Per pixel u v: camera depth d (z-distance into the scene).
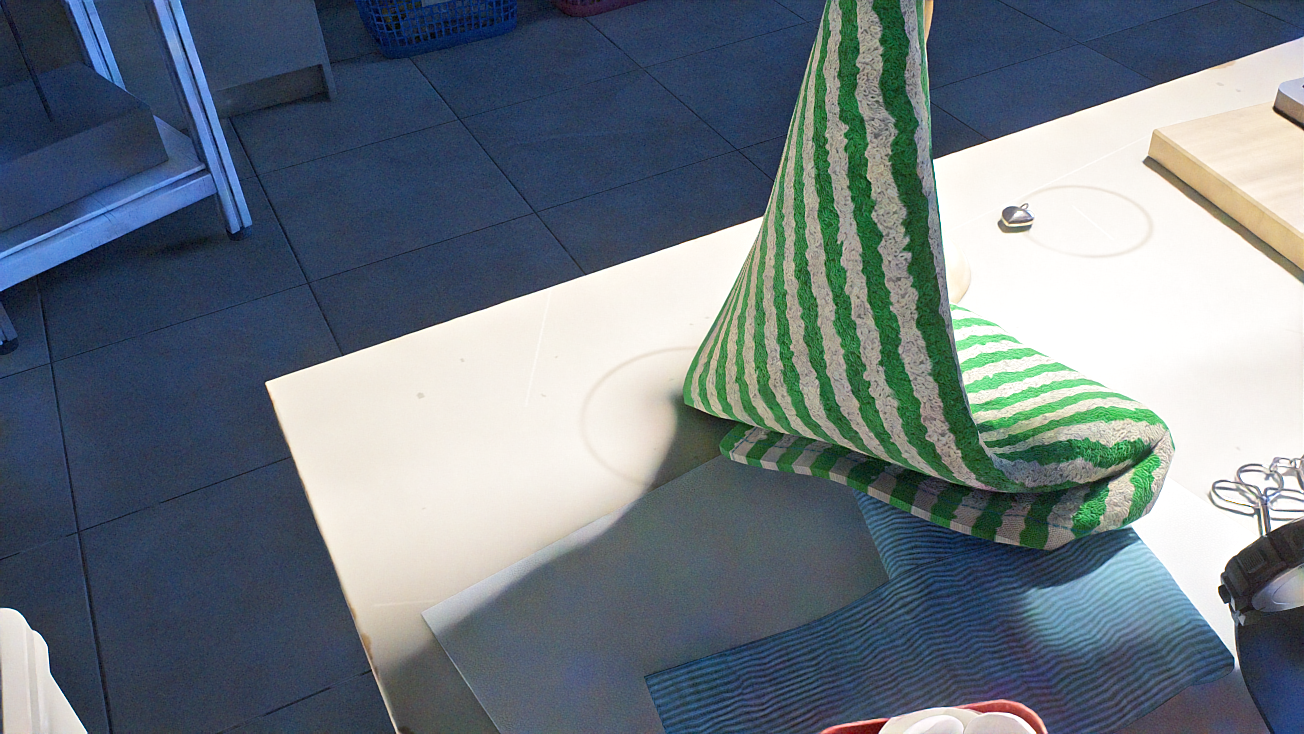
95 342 1.873
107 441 1.691
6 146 1.857
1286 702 0.363
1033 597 0.395
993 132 2.196
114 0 2.157
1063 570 0.400
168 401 1.751
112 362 1.831
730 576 0.418
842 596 0.409
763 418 0.442
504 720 0.379
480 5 2.654
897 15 0.361
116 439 1.693
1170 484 0.439
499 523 0.448
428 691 0.392
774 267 0.419
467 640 0.404
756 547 0.428
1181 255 0.550
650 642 0.399
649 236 2.004
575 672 0.392
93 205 1.902
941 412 0.379
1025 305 0.529
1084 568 0.397
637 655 0.395
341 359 0.530
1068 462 0.392
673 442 0.476
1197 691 0.371
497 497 0.458
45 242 1.846
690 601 0.411
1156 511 0.429
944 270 0.376
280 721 1.314
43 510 1.592
